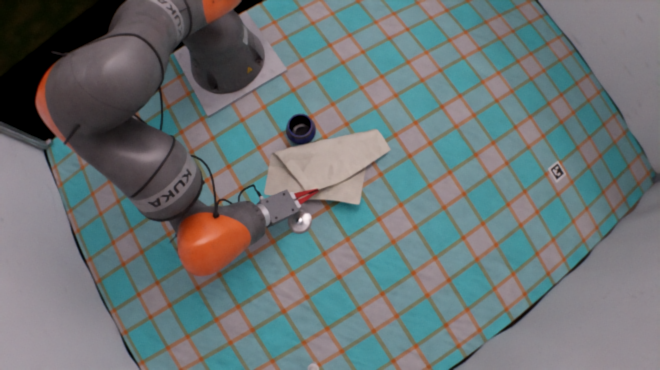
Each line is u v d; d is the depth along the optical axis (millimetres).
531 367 685
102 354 832
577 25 1047
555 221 1009
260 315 972
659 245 711
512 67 1096
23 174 878
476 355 929
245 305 976
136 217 1018
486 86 1083
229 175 1038
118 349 915
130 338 957
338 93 1078
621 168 1037
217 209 738
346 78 1086
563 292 900
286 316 971
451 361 945
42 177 976
